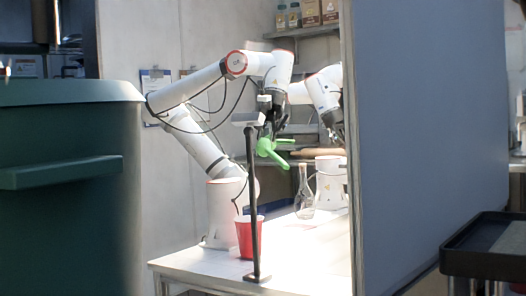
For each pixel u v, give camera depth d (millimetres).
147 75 3000
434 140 1553
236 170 1948
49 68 6231
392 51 1321
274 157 1670
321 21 3641
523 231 1555
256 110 3811
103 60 2782
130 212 539
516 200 3178
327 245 1759
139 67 2974
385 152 1292
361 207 1202
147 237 3033
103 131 482
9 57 5824
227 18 3555
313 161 3105
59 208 441
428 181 1519
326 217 2187
